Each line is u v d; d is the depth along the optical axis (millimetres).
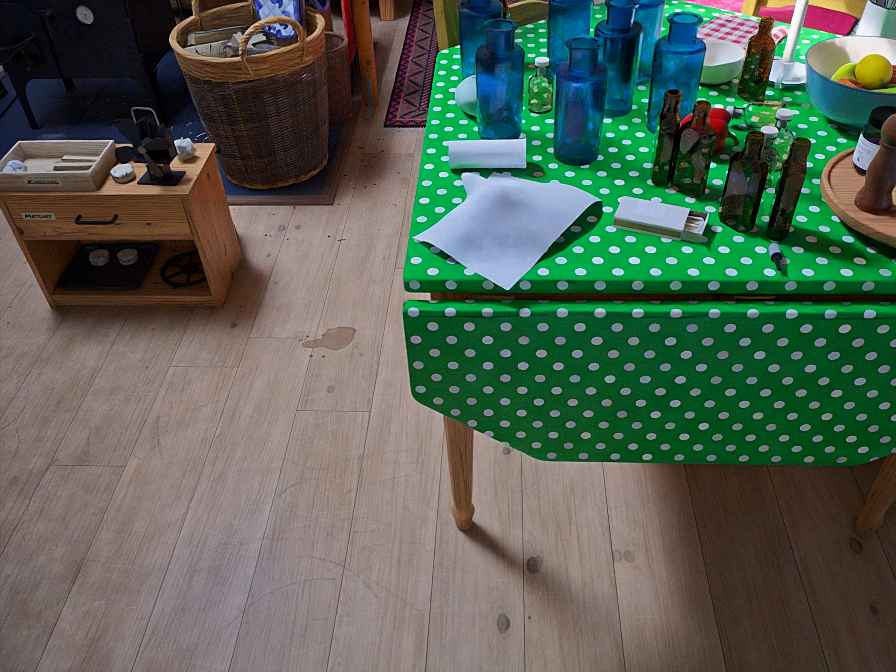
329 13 3048
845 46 1540
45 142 2174
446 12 1795
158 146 1996
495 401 1326
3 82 3515
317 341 2214
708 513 1758
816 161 1410
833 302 1180
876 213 1218
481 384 1300
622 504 1783
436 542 1726
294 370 2133
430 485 1839
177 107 3280
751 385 1273
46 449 1957
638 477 1836
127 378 2131
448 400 1330
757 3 2158
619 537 1721
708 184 1366
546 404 1325
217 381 2112
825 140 1463
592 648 1541
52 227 2159
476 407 1338
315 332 2243
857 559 1663
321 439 1952
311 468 1887
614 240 1256
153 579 1683
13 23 2875
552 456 1417
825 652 1520
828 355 1222
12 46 2871
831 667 1498
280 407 2035
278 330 2254
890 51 1524
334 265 2469
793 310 1170
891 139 1143
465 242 1225
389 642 1563
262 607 1627
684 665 1510
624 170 1409
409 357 1265
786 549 1686
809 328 1186
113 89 3425
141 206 2099
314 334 2236
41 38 2908
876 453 1372
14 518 1809
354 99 3276
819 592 1611
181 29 2618
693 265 1203
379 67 3525
